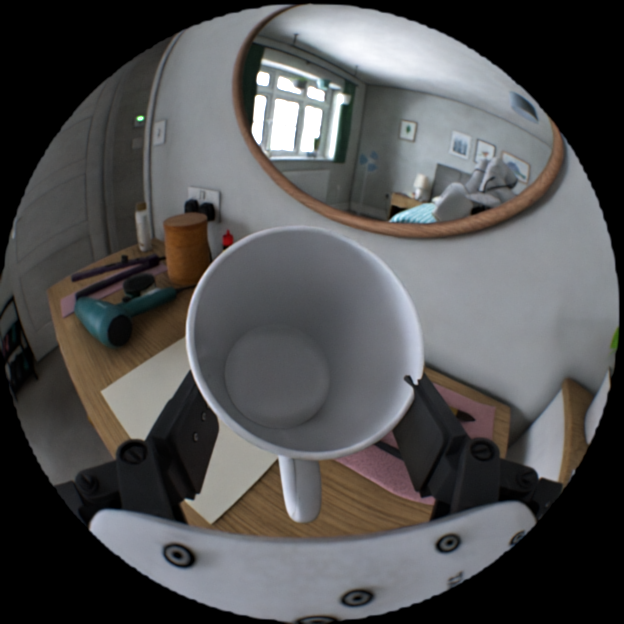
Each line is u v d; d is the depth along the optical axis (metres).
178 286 0.616
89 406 0.308
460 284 0.407
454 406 0.402
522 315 0.356
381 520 0.251
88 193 1.125
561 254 0.271
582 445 0.164
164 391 0.369
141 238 0.734
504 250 0.338
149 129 0.662
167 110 0.595
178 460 0.064
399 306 0.111
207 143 0.573
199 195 0.653
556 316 0.312
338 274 0.128
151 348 0.440
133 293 0.529
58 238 1.044
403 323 0.110
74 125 0.672
